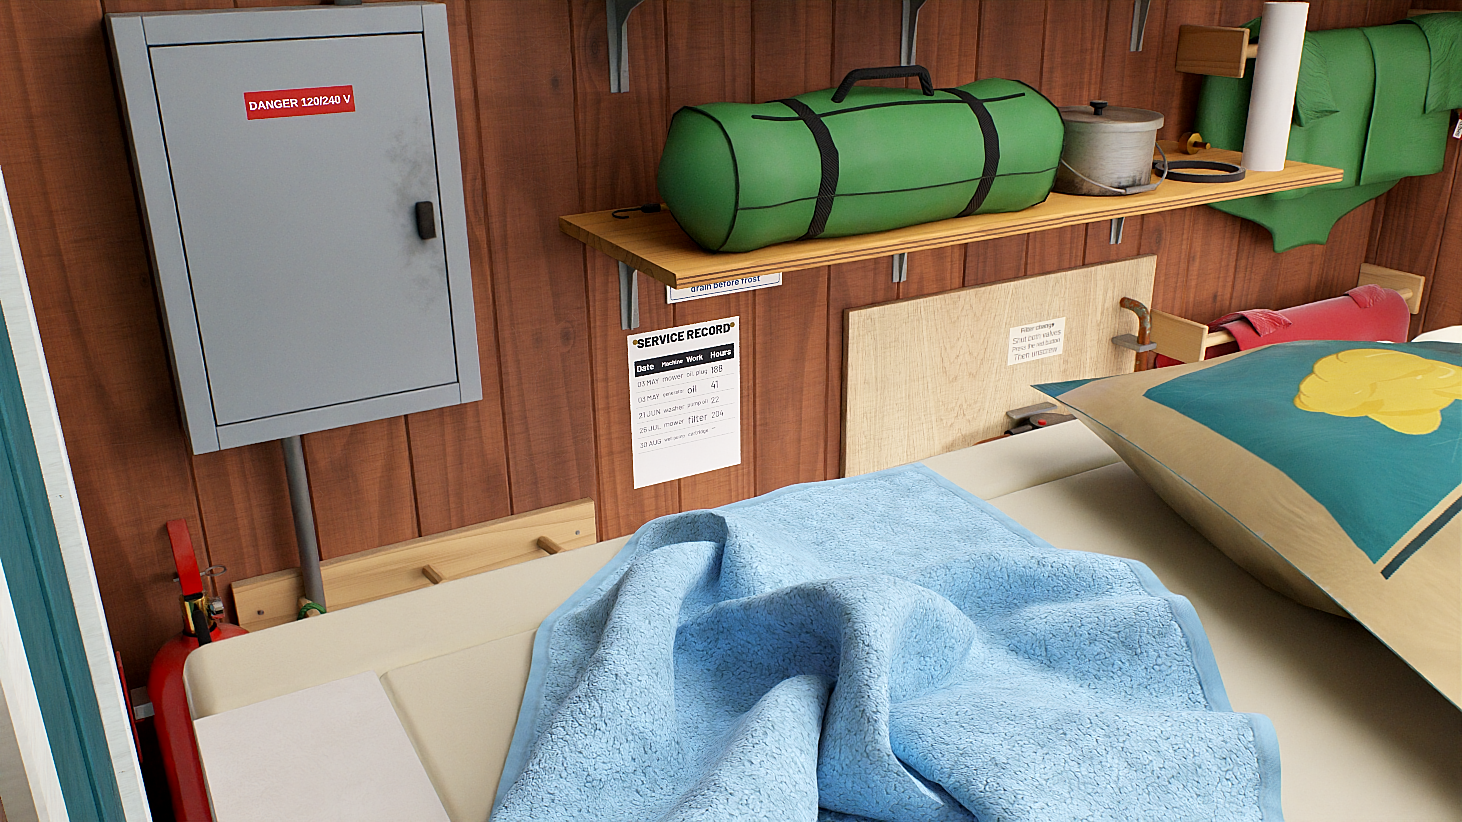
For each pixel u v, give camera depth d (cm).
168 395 150.2
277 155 138.6
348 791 30.7
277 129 137.7
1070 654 34.6
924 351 205.7
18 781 44.4
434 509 172.7
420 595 39.9
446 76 145.0
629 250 149.2
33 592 80.8
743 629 34.6
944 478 47.1
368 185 144.6
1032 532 43.3
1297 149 211.1
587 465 182.7
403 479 169.0
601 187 169.6
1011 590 37.3
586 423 180.4
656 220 164.4
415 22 141.4
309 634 37.7
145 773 164.3
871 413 204.3
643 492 189.2
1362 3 234.5
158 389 149.4
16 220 136.4
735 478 197.1
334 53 138.1
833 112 146.3
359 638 37.5
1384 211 255.5
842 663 29.9
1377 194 240.5
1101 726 29.3
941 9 187.7
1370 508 35.1
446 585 40.5
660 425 186.7
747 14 172.0
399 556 170.3
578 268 171.8
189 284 138.5
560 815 27.7
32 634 74.2
